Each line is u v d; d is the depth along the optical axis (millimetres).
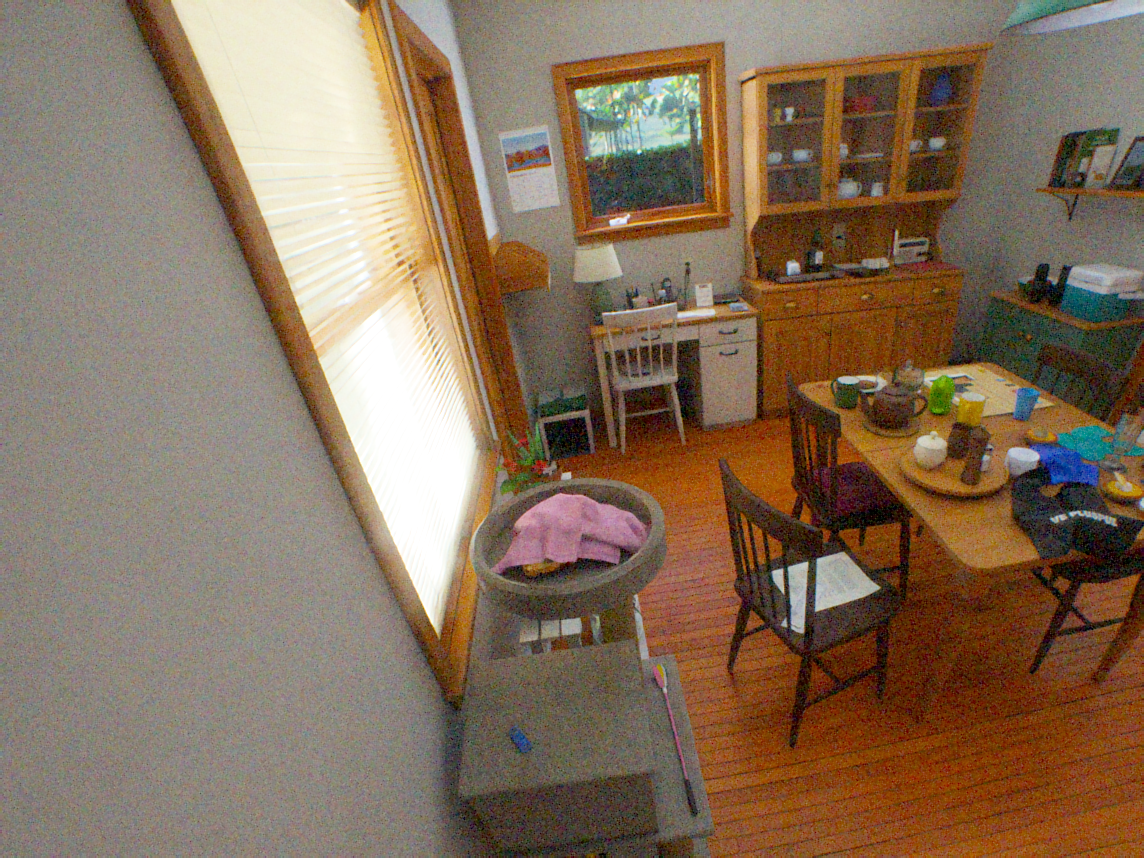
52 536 340
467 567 1412
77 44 408
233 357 570
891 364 3410
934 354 3388
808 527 1225
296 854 541
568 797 972
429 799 928
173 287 484
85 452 373
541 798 967
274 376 651
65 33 398
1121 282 2394
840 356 3358
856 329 3258
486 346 2688
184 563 461
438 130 2165
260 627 560
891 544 2484
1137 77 2357
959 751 1643
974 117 2697
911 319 3243
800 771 1687
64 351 366
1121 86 2432
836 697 1885
